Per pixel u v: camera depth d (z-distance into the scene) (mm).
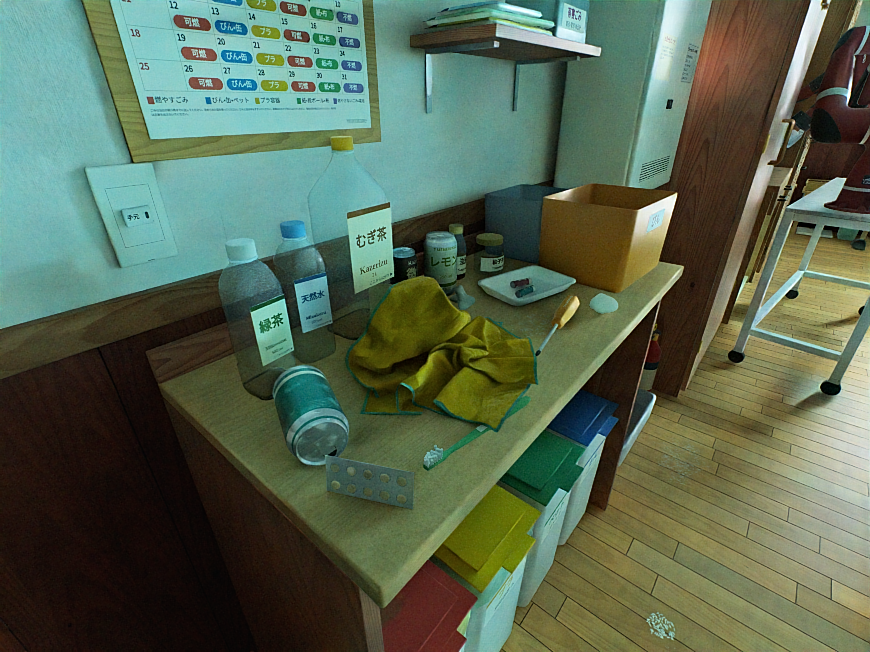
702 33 1291
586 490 1289
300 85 635
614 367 1199
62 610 592
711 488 1489
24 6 411
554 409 546
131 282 547
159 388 600
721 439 1706
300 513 402
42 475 528
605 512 1405
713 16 1409
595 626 1098
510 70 1032
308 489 427
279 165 654
